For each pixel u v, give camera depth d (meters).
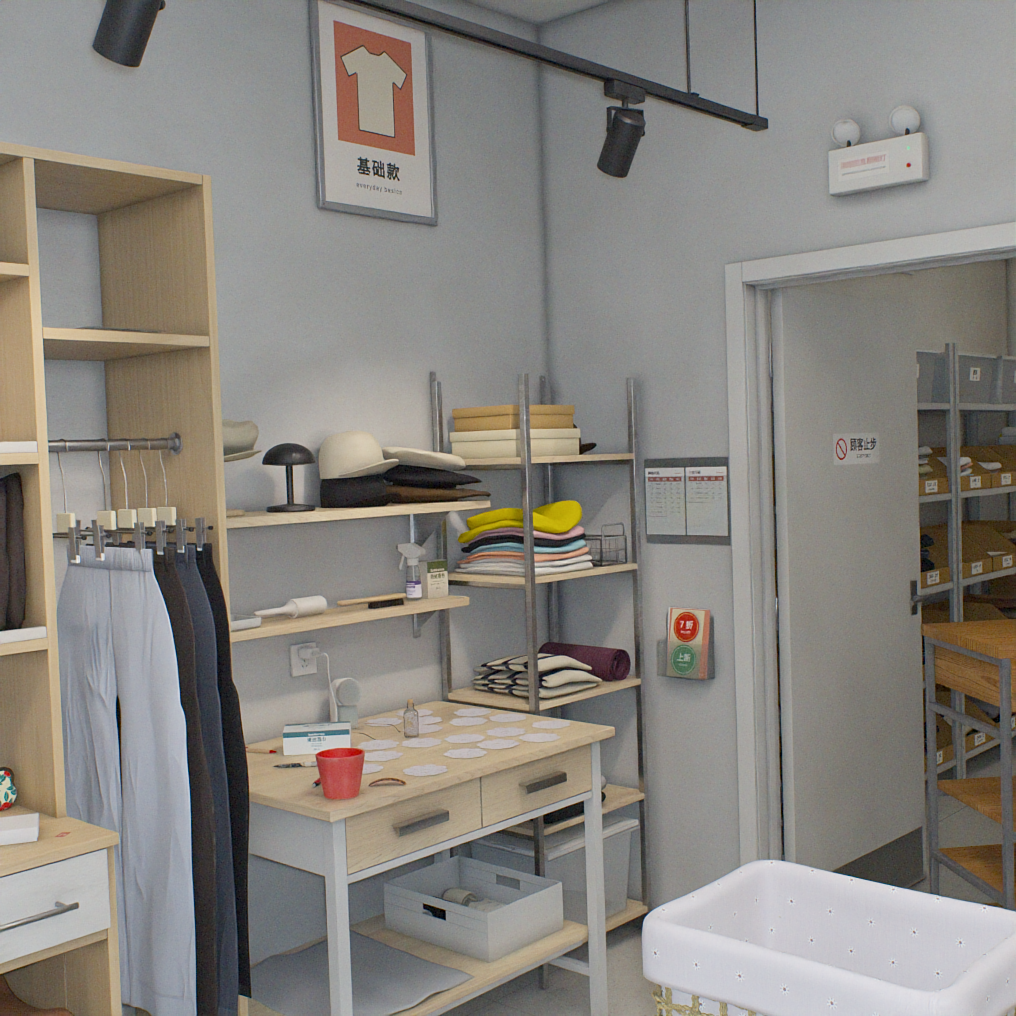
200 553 2.790
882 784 4.317
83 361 3.040
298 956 3.362
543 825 3.766
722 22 3.789
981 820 5.235
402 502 3.637
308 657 3.495
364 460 3.449
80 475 3.036
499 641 4.143
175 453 2.889
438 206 3.928
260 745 3.383
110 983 2.422
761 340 3.827
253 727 3.422
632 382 4.030
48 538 2.510
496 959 3.307
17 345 2.525
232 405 3.366
